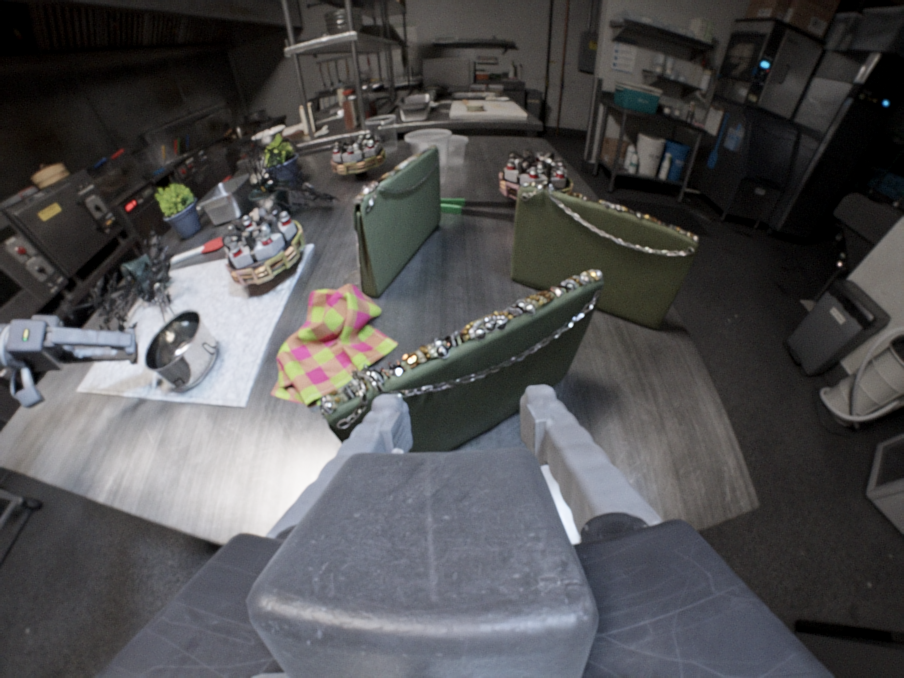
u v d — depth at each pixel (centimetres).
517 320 23.5
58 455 28.5
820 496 85.0
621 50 197.4
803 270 211.4
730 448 31.8
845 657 36.6
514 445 35.2
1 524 59.6
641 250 37.3
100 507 86.4
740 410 122.4
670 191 298.6
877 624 46.7
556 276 47.5
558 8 268.5
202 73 233.7
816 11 106.0
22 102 82.0
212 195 75.8
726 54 173.7
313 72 324.5
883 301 90.0
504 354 25.4
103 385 38.5
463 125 124.3
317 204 77.5
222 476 31.1
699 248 218.4
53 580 60.4
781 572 69.9
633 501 7.4
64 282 101.8
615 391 39.1
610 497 7.8
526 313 23.8
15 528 68.7
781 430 111.1
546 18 281.3
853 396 89.7
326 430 36.4
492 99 170.4
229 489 30.1
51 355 22.4
